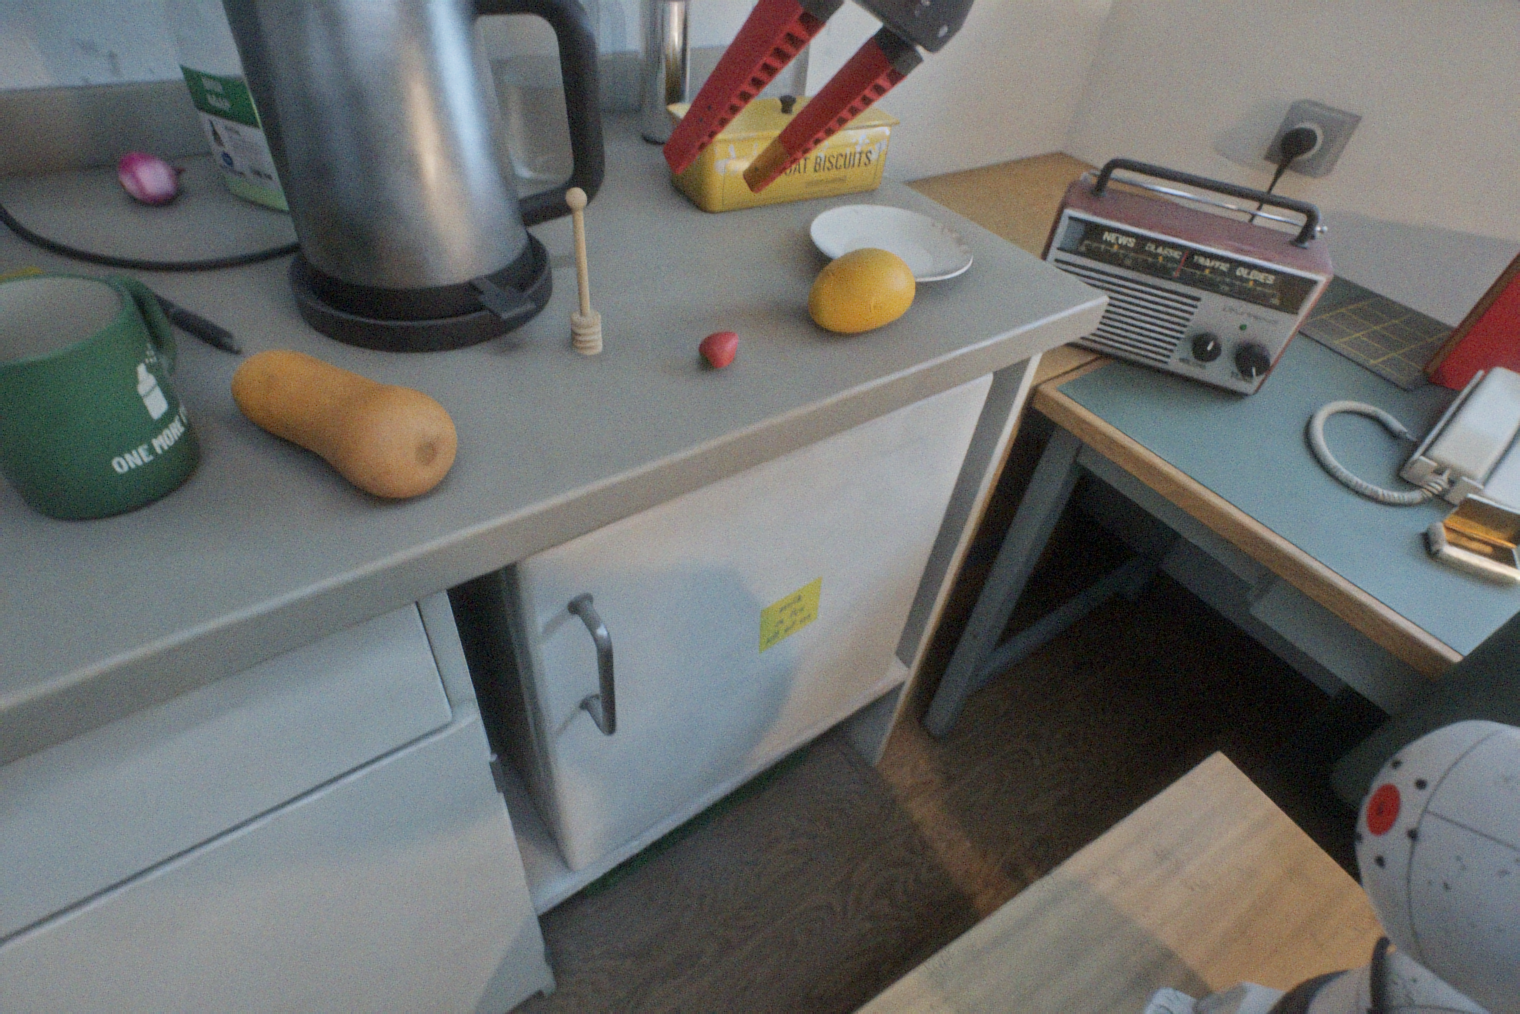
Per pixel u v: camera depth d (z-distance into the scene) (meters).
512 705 0.746
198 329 0.487
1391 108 1.079
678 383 0.516
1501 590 0.694
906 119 1.203
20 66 0.606
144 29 0.635
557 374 0.508
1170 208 0.849
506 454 0.446
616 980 1.034
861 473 0.691
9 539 0.365
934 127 1.250
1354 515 0.751
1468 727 0.296
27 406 0.330
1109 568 1.715
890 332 0.596
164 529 0.379
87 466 0.358
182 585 0.356
